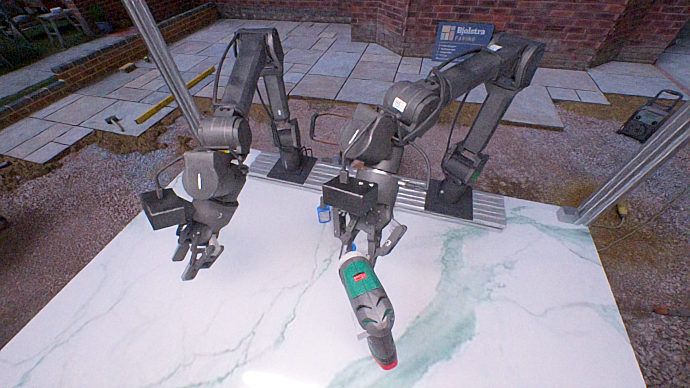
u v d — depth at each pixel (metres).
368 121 0.345
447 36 3.441
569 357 0.543
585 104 2.803
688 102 0.499
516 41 0.458
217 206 0.444
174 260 0.508
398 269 0.690
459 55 0.421
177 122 2.937
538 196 2.009
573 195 2.007
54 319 0.635
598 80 3.117
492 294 0.637
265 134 2.714
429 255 0.714
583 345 0.556
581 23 2.984
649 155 0.561
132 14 0.700
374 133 0.344
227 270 0.707
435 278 0.670
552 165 2.240
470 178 0.662
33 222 2.029
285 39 4.533
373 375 0.536
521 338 0.570
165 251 0.754
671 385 1.212
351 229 0.434
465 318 0.603
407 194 0.813
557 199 1.985
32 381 0.549
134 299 0.662
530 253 0.706
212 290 0.671
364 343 0.577
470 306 0.620
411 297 0.640
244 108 0.471
